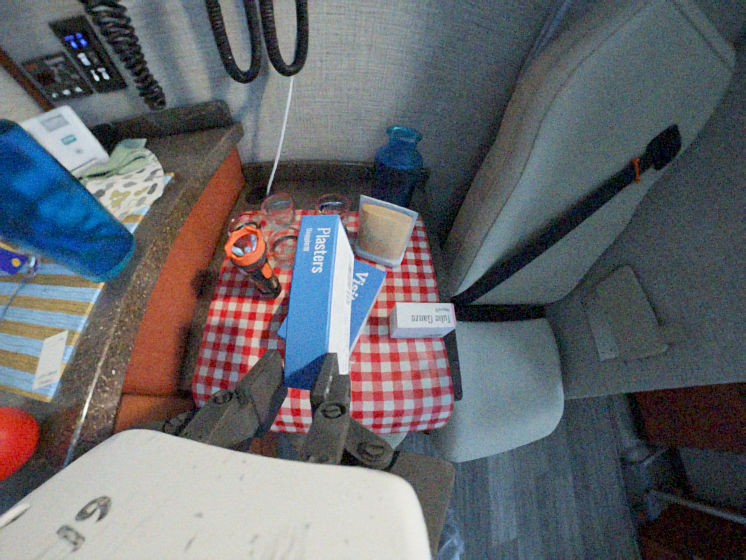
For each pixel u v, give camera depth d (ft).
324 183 1.790
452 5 0.719
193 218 1.081
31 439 0.248
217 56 0.841
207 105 1.049
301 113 1.302
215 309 1.157
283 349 1.120
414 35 0.877
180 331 0.990
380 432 1.099
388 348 1.202
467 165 1.747
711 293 0.800
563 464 2.705
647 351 1.176
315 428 0.211
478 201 1.377
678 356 0.970
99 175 0.823
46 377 0.351
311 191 1.725
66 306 0.473
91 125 0.894
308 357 0.381
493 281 1.741
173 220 0.816
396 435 1.536
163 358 0.829
